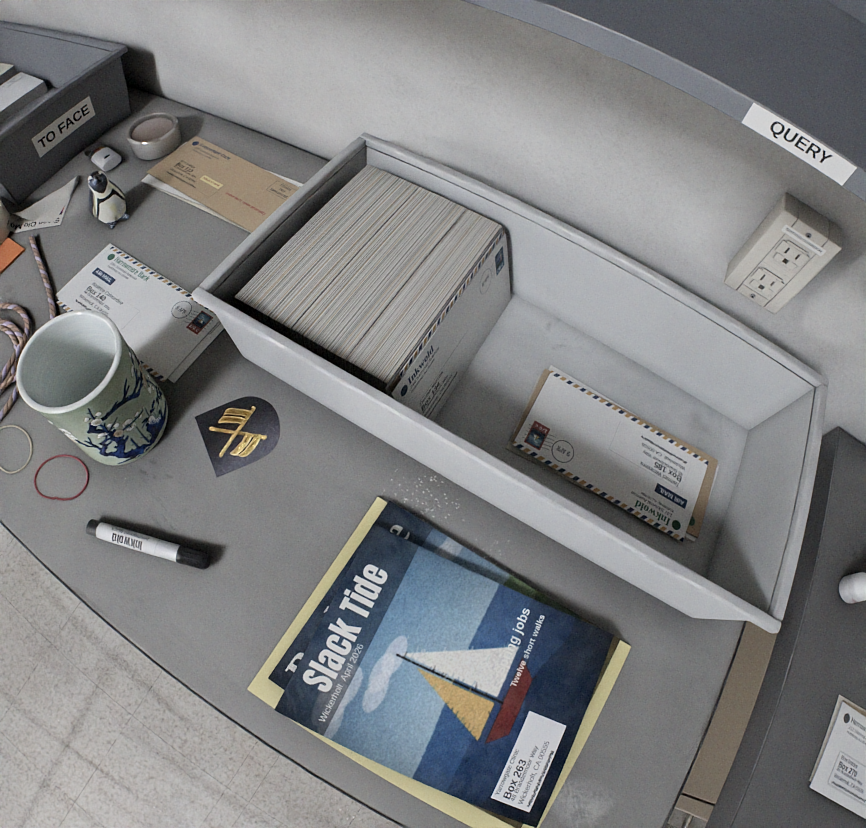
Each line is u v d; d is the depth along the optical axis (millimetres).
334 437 568
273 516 526
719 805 432
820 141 164
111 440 482
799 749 432
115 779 1075
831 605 503
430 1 477
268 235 528
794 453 491
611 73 449
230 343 606
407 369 491
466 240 559
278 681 451
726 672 487
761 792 413
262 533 517
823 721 445
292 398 583
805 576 530
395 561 501
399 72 574
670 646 497
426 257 546
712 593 396
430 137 635
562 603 511
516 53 484
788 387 532
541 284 629
